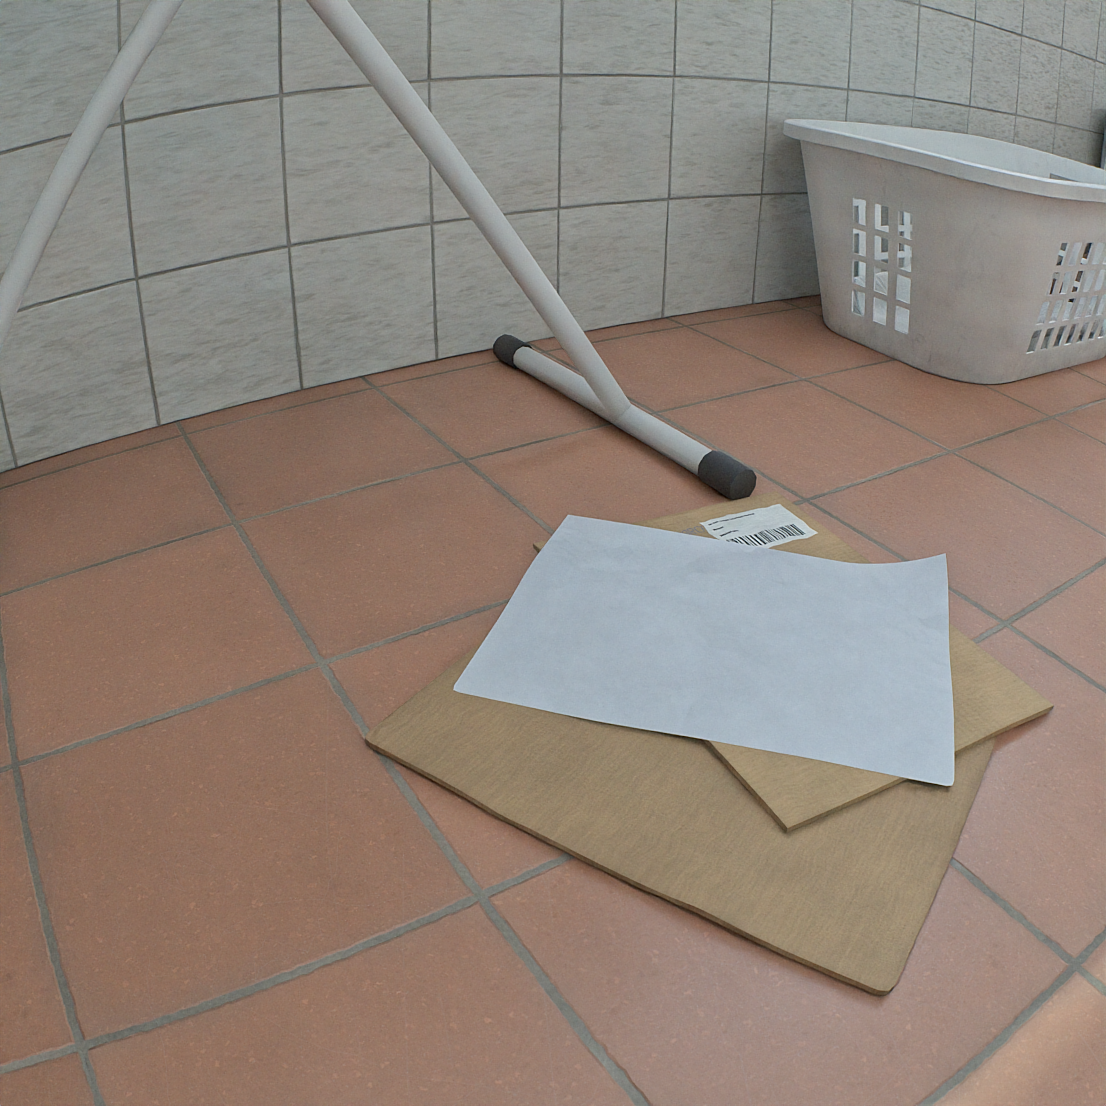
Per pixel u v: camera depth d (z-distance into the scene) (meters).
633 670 0.530
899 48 1.105
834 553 0.651
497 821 0.445
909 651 0.550
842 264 1.033
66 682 0.520
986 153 1.226
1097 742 0.485
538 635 0.563
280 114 0.760
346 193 0.836
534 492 0.731
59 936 0.363
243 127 0.746
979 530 0.695
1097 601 0.612
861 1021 0.345
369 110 0.803
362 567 0.637
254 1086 0.313
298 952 0.373
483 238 0.941
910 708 0.499
